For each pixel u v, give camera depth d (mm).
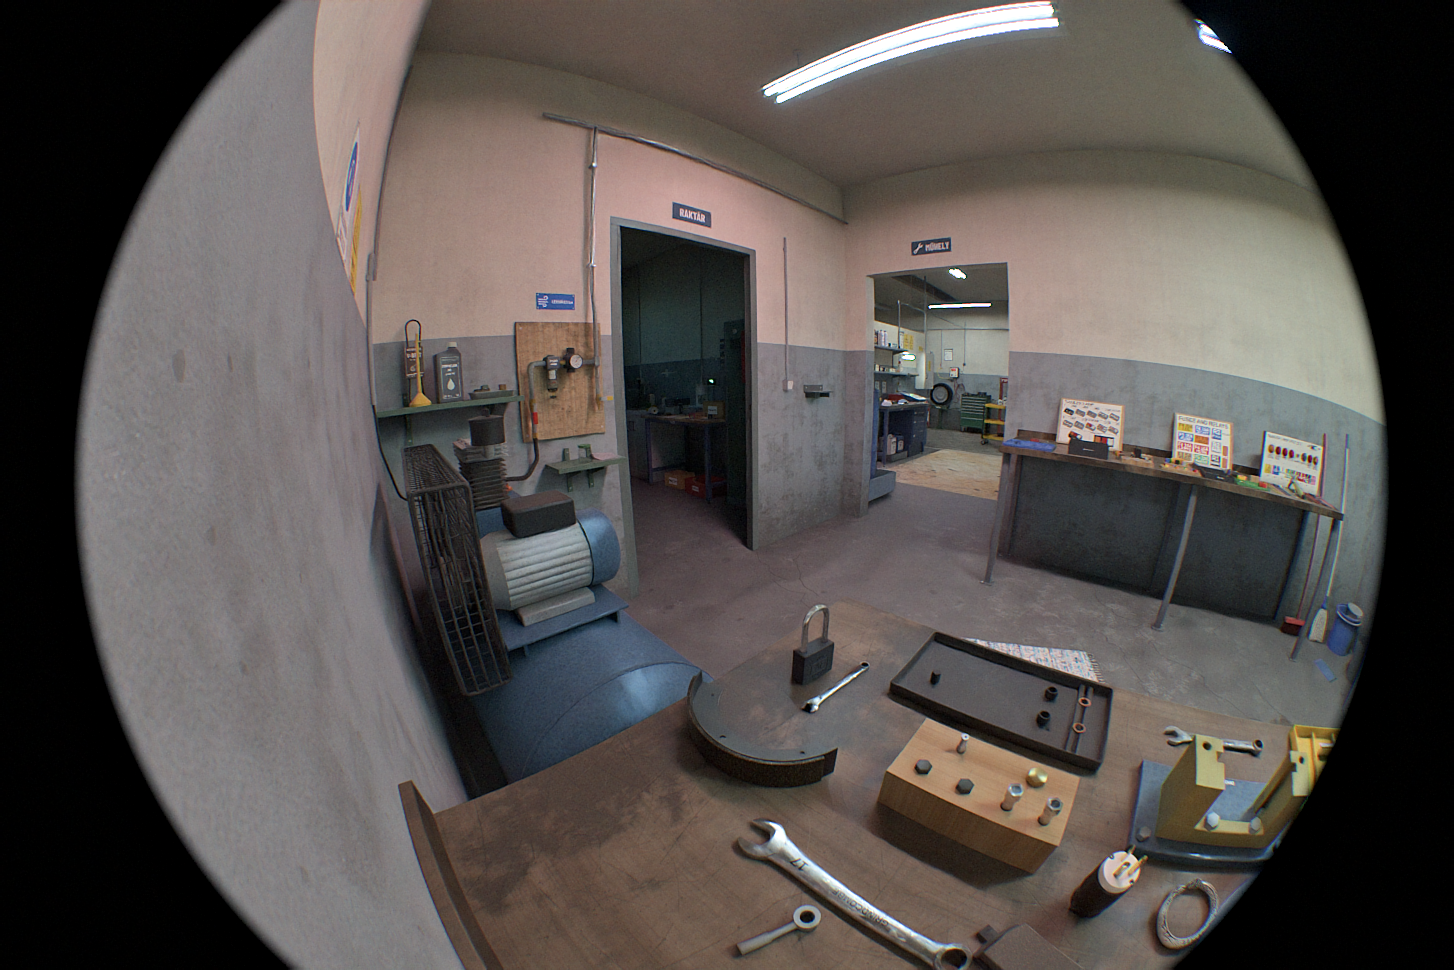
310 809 84
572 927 185
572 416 1993
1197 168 1131
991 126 1858
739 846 267
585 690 666
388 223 1225
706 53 1502
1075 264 2082
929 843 251
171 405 56
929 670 472
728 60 1567
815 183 2970
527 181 1592
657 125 1962
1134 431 2025
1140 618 1746
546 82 1472
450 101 1205
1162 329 1743
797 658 470
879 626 584
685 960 170
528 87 1424
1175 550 1869
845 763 351
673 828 286
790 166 2746
